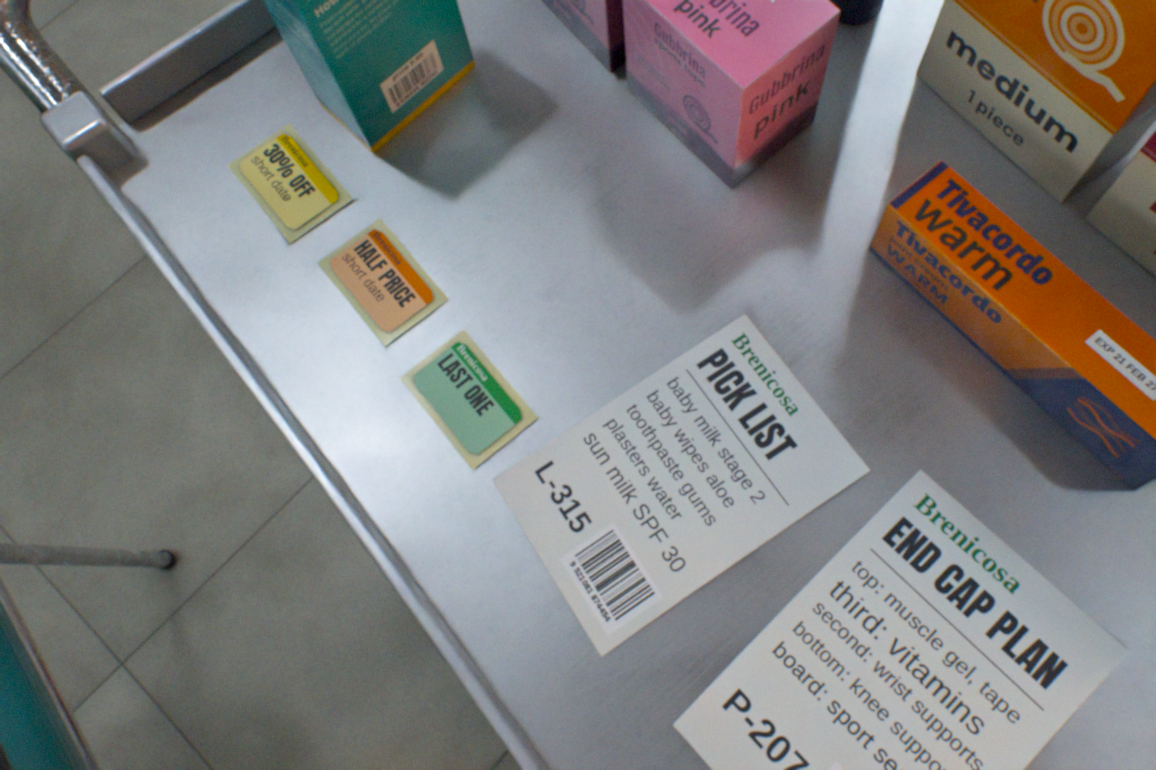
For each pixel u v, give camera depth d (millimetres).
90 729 1306
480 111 512
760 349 455
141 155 517
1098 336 403
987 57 450
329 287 484
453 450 450
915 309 457
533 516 437
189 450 1425
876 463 434
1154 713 394
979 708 398
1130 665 400
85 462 1431
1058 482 426
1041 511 423
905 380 446
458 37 495
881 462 434
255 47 535
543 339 466
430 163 504
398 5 450
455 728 1270
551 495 439
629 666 413
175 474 1415
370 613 1327
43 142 1622
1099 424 410
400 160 505
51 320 1512
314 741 1278
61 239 1559
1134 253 455
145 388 1463
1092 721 395
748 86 414
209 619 1341
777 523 427
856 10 501
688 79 446
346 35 439
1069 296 410
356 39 445
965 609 410
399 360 468
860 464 434
